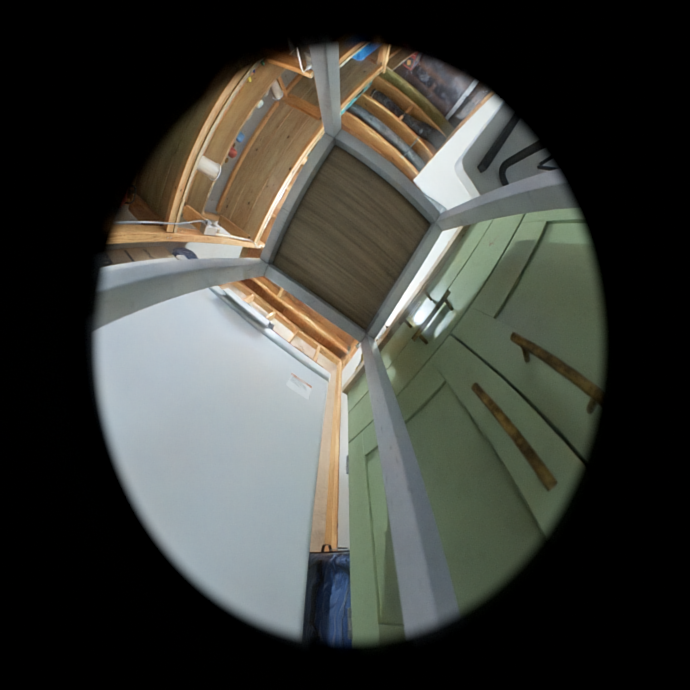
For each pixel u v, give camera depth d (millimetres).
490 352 199
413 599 50
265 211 1020
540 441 87
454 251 418
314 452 395
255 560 136
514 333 140
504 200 139
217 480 191
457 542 106
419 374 334
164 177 270
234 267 249
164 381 210
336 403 1660
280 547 176
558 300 112
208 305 454
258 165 871
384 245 407
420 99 934
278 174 930
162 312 280
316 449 407
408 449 175
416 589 55
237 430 290
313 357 2071
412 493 122
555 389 91
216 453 223
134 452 97
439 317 360
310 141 809
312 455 384
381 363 356
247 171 878
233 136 497
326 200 355
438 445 215
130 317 184
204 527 122
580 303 79
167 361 237
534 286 156
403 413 317
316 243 401
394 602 95
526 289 170
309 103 647
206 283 191
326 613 152
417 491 127
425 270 1448
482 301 253
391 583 120
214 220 949
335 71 100
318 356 2221
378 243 405
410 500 115
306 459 363
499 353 183
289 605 102
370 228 389
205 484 170
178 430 187
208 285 198
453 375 251
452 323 310
